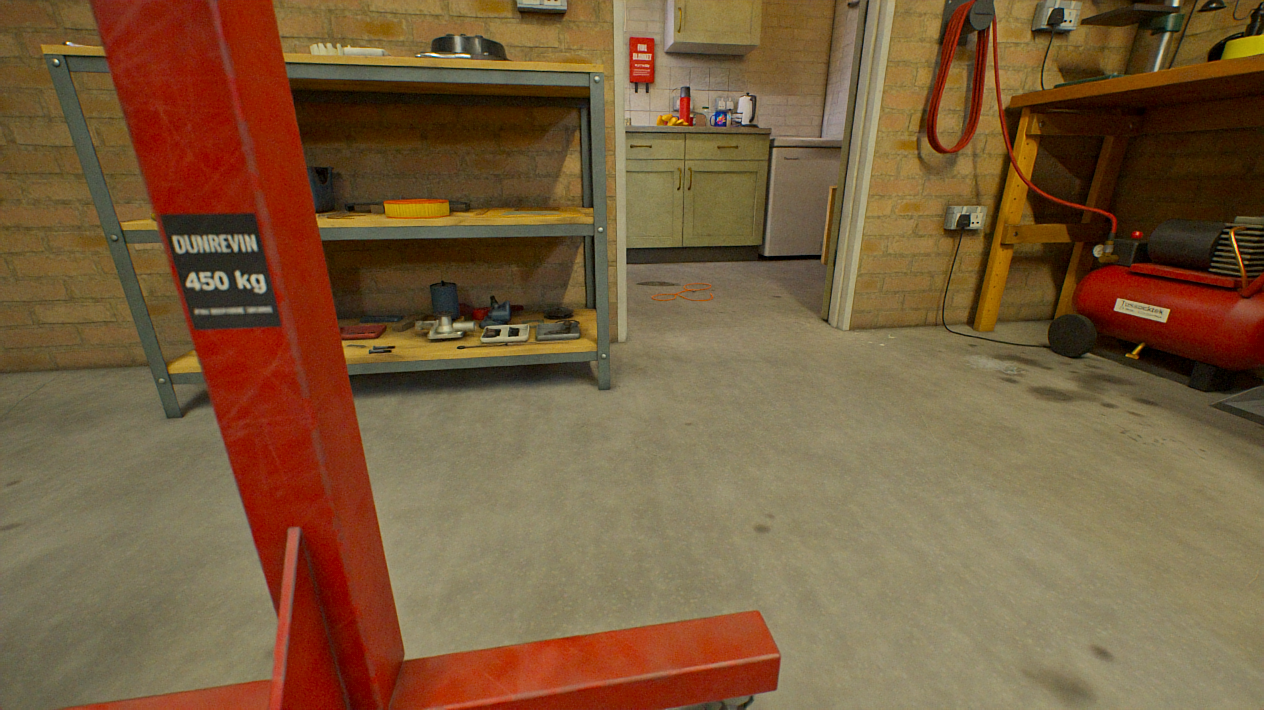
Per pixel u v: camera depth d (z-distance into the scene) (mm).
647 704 495
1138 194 1912
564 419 1331
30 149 1459
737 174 3531
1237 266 1410
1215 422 1319
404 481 1061
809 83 3970
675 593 778
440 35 1533
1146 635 708
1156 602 763
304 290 341
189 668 659
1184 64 1755
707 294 2726
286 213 323
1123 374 1637
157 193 288
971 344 1925
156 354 1278
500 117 1631
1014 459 1146
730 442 1217
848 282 2031
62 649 685
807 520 943
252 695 466
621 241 1823
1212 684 640
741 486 1045
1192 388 1530
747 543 884
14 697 622
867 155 1870
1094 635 708
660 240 3583
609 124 1692
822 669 659
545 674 486
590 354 1476
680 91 3464
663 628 535
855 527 924
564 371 1656
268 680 480
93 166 1131
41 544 879
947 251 2056
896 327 2133
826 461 1137
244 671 655
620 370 1665
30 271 1554
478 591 781
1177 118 1752
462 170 1664
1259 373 1609
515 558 848
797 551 865
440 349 1433
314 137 1564
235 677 647
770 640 521
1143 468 1111
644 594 776
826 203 3698
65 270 1569
